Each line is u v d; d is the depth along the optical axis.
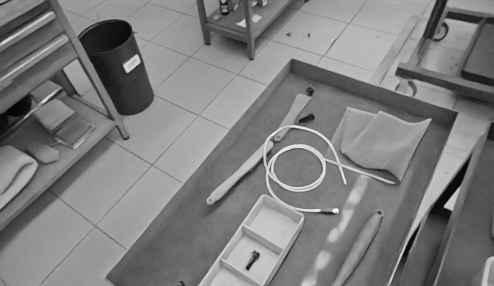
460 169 0.807
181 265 0.646
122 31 1.986
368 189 0.701
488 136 0.739
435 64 2.118
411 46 2.245
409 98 0.785
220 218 0.697
